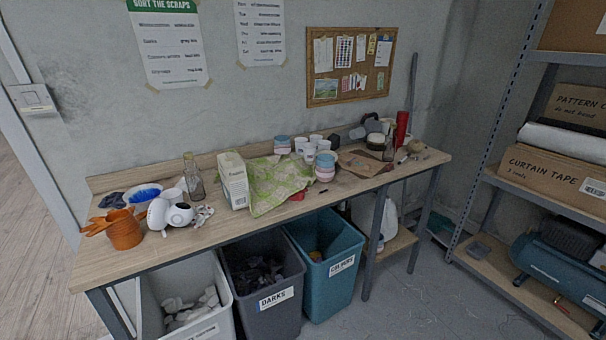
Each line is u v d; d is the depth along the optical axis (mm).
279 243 1386
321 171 1021
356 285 1622
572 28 1031
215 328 987
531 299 1431
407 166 1182
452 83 1828
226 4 953
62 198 936
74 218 987
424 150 1339
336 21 1197
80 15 778
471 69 1752
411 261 1649
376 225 1243
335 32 1207
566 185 1158
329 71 1277
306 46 1171
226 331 1032
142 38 871
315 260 1657
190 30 929
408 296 1556
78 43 801
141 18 849
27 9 722
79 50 808
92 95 869
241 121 1167
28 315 1448
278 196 945
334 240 1523
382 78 1466
